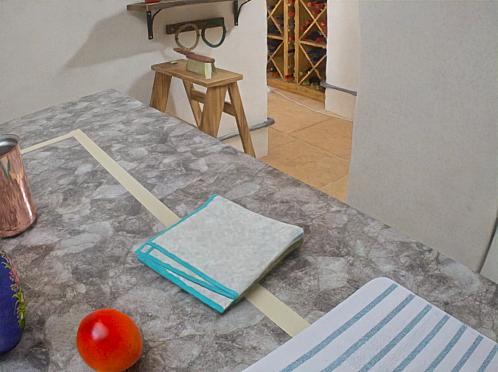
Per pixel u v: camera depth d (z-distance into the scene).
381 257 0.432
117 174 0.618
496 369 0.276
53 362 0.309
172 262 0.413
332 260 0.432
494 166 0.570
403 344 0.323
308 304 0.377
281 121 2.863
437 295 0.373
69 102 0.979
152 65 1.671
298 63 3.283
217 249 0.425
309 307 0.374
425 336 0.327
